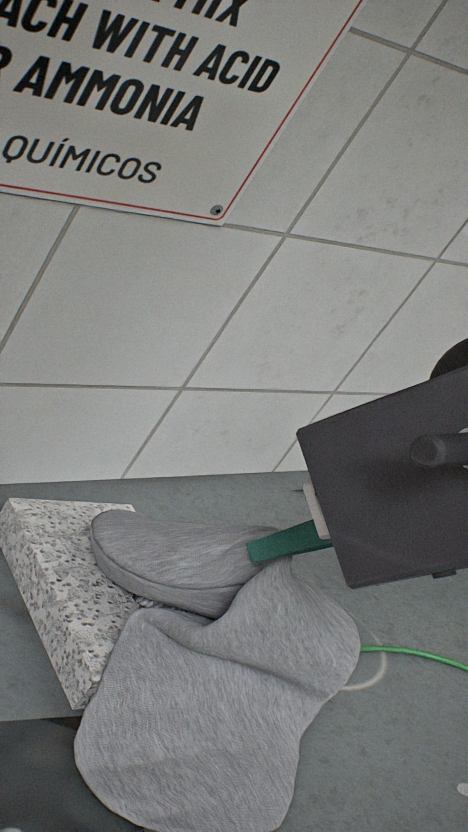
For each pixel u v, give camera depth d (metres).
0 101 0.349
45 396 0.482
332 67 0.414
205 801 0.370
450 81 0.454
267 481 0.621
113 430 0.527
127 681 0.392
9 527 0.463
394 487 0.249
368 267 0.528
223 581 0.392
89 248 0.426
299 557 0.560
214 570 0.387
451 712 0.490
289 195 0.460
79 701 0.395
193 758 0.387
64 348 0.464
